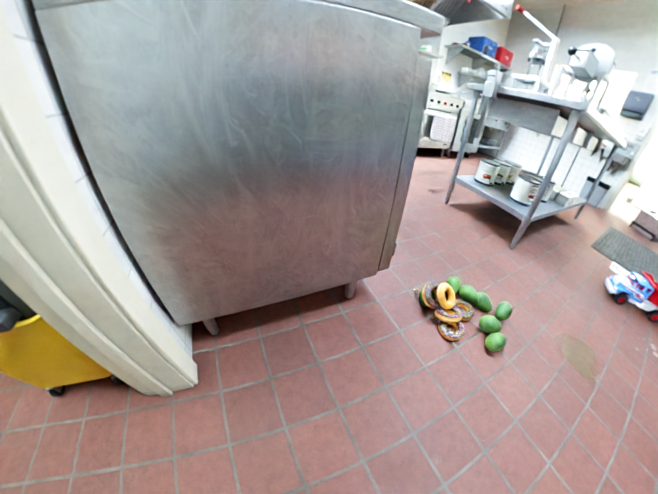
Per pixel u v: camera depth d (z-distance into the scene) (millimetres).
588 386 539
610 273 1083
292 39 298
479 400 565
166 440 436
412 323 808
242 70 302
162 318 517
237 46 275
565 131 777
